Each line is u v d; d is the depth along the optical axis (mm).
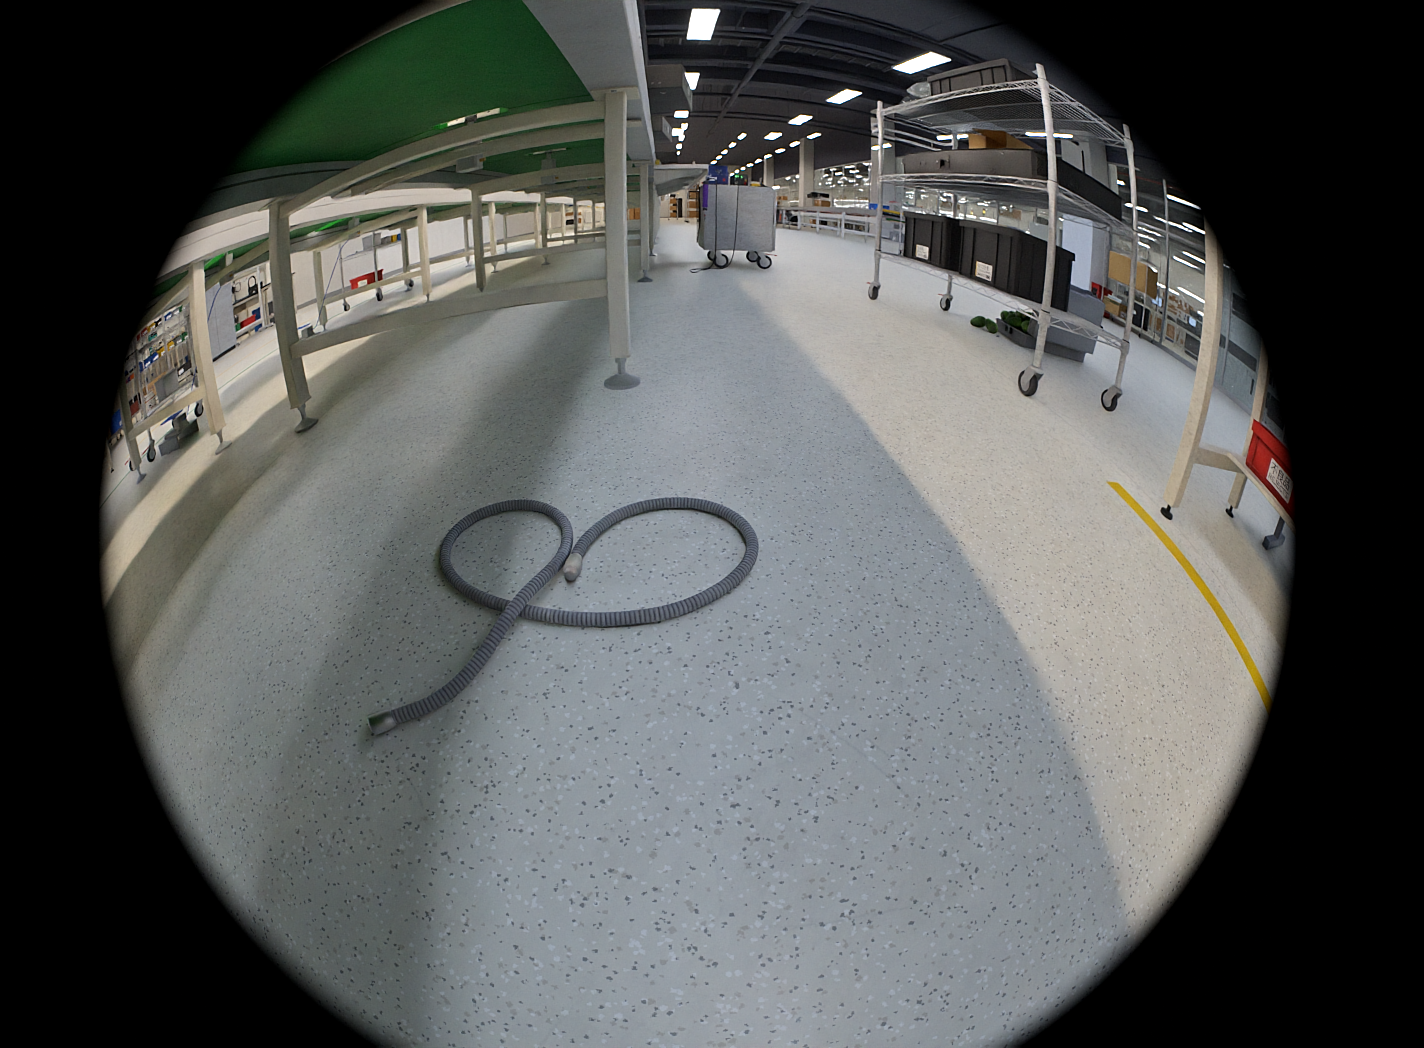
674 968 244
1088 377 1548
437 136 675
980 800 335
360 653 460
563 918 272
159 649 384
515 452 828
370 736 379
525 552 609
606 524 639
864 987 219
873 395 1059
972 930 239
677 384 1079
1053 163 736
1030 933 218
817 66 5823
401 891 262
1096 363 1869
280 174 566
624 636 502
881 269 3783
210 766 283
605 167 780
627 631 508
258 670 413
